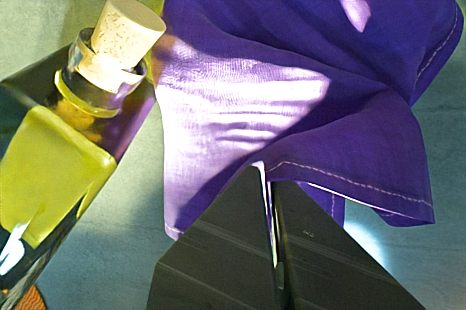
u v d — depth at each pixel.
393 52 0.161
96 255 0.263
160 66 0.191
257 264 0.086
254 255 0.089
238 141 0.205
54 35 0.236
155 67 0.193
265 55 0.175
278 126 0.196
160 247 0.244
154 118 0.226
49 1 0.232
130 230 0.249
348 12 0.167
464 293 0.190
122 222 0.250
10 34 0.247
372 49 0.167
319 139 0.138
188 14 0.186
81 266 0.270
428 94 0.177
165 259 0.089
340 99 0.179
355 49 0.172
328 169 0.126
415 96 0.177
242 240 0.094
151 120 0.227
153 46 0.196
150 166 0.234
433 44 0.169
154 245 0.246
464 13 0.166
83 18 0.227
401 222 0.172
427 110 0.178
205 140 0.204
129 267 0.256
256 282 0.082
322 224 0.099
